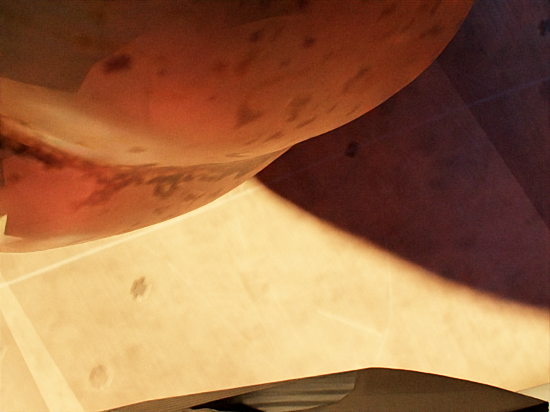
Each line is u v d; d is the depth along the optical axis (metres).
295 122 0.097
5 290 0.169
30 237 0.100
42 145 0.092
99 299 0.170
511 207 0.173
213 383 0.174
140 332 0.172
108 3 0.079
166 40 0.082
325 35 0.089
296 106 0.094
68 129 0.088
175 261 0.171
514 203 0.173
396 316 0.174
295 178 0.170
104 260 0.170
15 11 0.080
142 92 0.084
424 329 0.175
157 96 0.085
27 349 0.171
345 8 0.089
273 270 0.172
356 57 0.094
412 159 0.171
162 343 0.172
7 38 0.081
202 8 0.081
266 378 0.174
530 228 0.174
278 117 0.094
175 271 0.171
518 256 0.175
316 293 0.173
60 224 0.100
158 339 0.172
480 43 0.169
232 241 0.171
